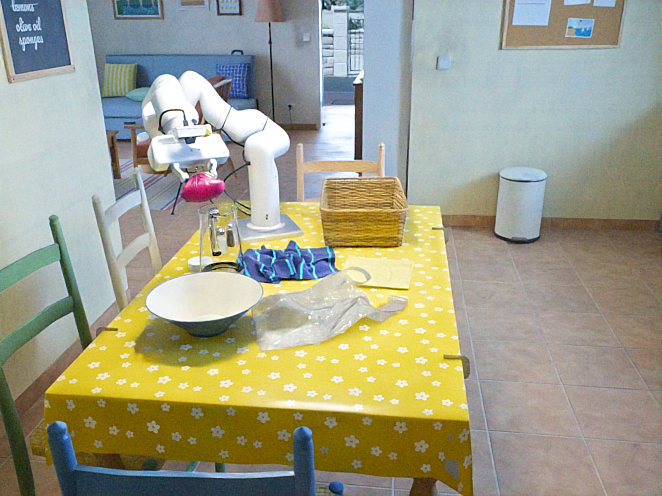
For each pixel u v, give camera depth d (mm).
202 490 869
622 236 4131
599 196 4178
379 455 1170
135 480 870
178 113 1561
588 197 4190
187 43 7615
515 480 2038
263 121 2057
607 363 2688
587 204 4207
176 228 4390
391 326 1463
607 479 2041
